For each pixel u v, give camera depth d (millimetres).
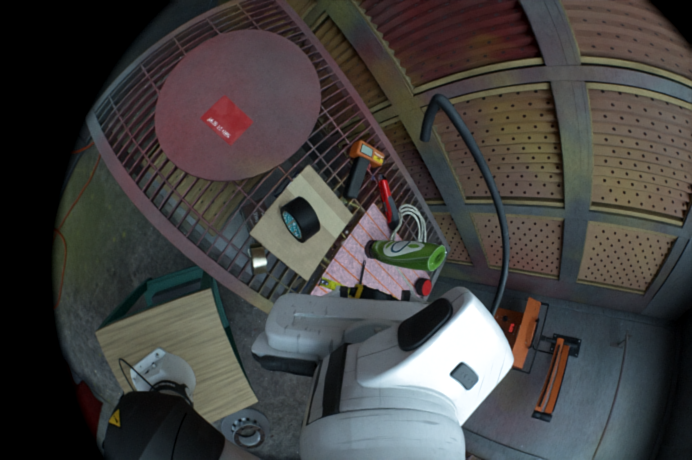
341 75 455
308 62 341
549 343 1161
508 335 1252
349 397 82
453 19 344
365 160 547
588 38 199
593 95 338
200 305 379
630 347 827
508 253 132
